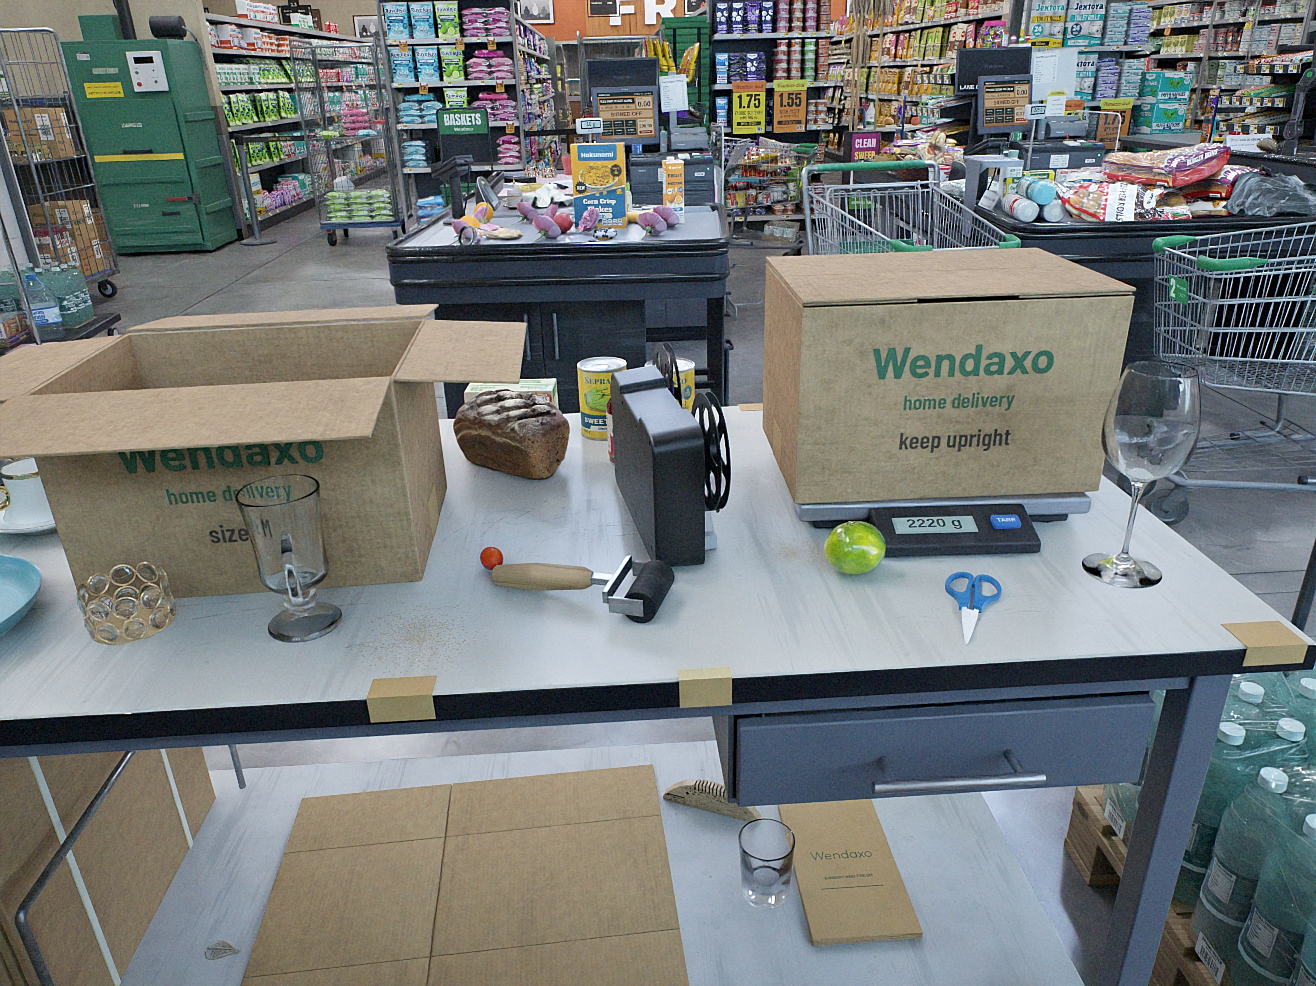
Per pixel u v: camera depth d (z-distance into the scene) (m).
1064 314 1.007
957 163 4.013
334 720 0.842
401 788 1.646
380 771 1.699
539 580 0.975
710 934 1.359
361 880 1.458
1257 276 3.498
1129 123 8.366
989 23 5.605
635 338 3.338
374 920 1.388
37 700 0.844
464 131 6.495
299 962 1.325
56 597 1.015
